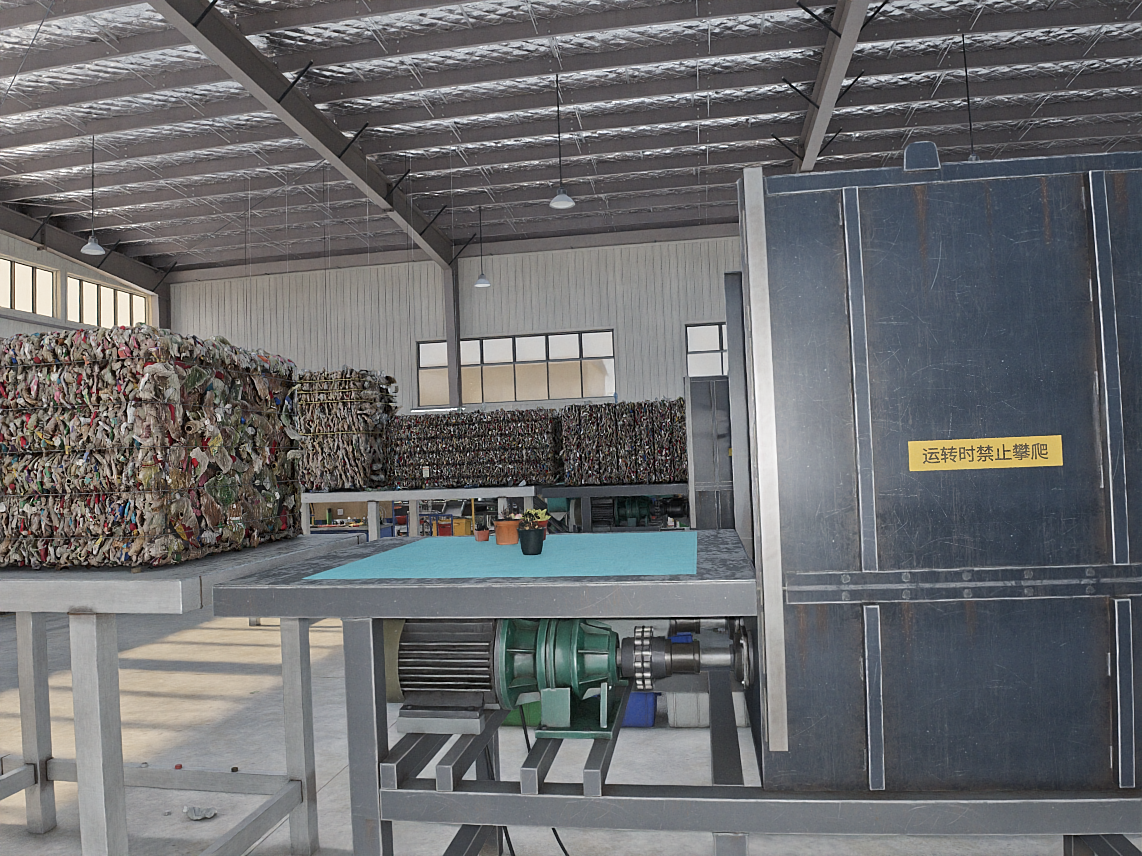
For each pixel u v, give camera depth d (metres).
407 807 2.313
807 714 2.198
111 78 14.154
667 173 19.641
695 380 8.435
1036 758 2.098
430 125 16.645
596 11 12.826
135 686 6.685
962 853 3.442
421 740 2.542
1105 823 2.010
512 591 2.277
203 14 11.302
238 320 25.168
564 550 3.005
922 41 13.811
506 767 4.715
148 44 12.818
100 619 2.461
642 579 2.256
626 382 23.146
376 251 24.310
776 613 2.170
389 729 5.459
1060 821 2.029
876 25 13.312
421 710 2.593
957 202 2.164
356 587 2.353
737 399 3.496
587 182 20.091
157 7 10.713
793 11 12.894
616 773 4.562
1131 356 2.083
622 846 3.691
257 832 3.302
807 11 12.310
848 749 2.178
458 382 23.922
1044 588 2.101
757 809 2.155
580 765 4.704
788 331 2.230
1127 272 2.089
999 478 2.132
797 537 2.214
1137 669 2.062
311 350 24.743
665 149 18.228
